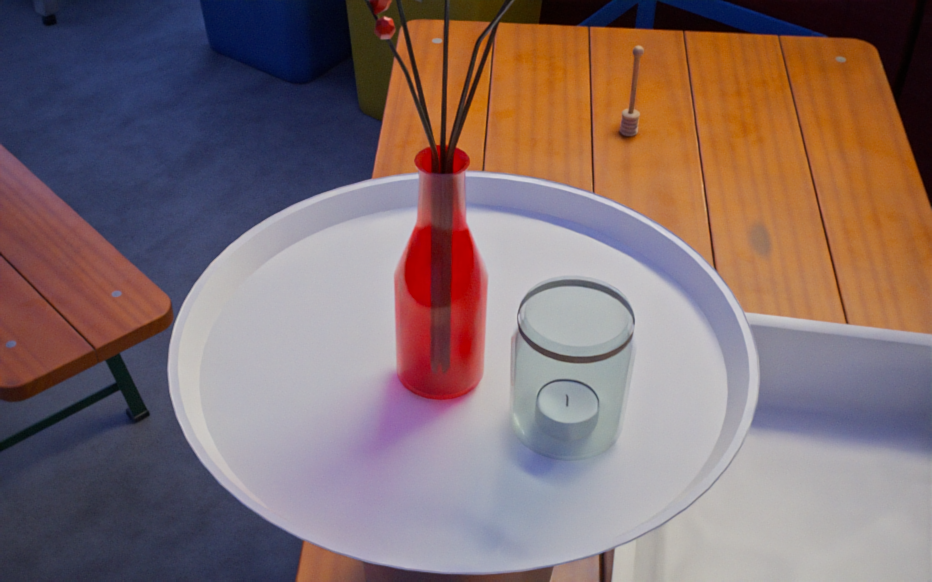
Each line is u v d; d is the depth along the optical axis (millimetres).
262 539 2034
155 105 2939
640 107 1559
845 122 1544
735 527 1081
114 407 2238
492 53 1667
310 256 958
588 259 962
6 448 2061
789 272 1335
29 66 3051
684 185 1443
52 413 2225
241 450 815
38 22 3203
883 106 1571
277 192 2705
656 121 1537
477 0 2565
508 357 883
